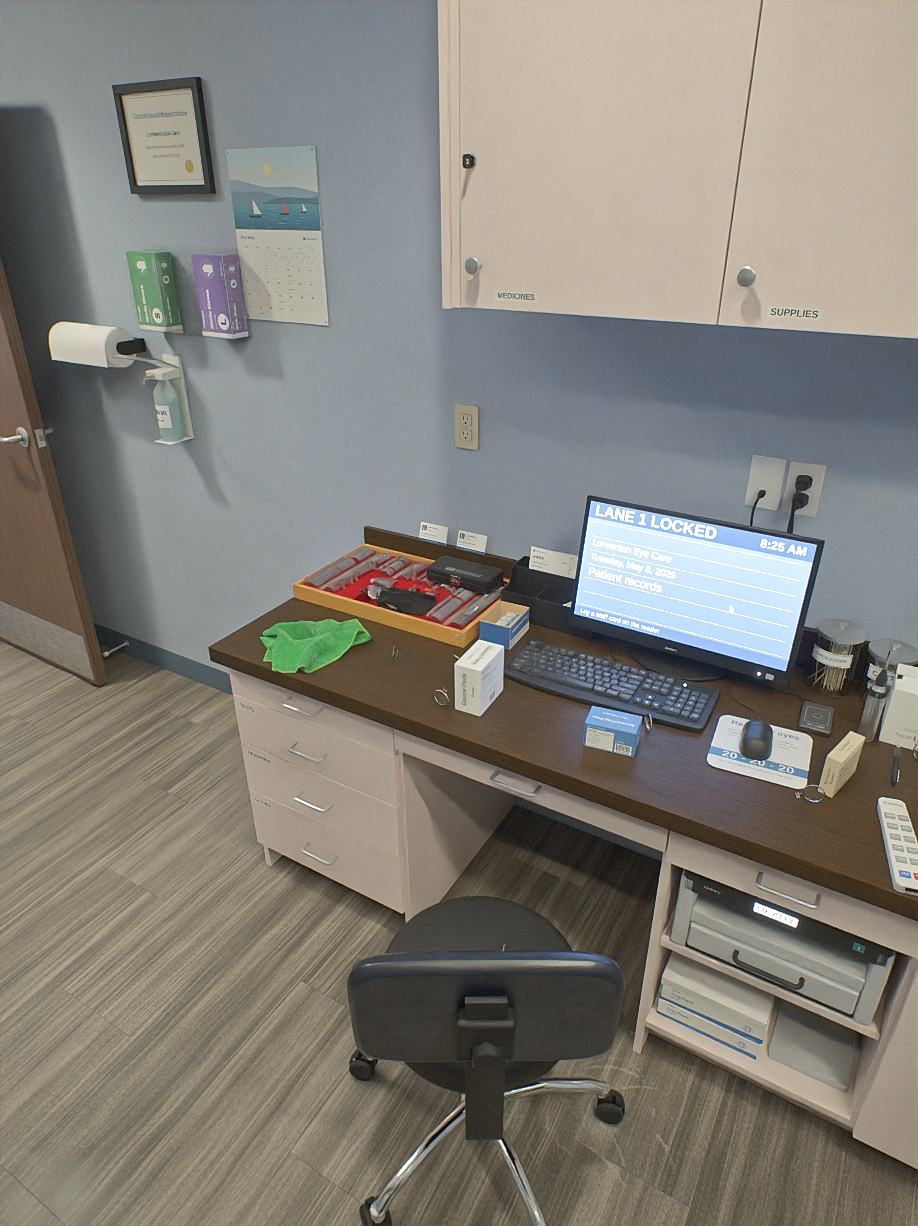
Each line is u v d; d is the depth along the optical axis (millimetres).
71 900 2184
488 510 2111
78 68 2218
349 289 2054
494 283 1496
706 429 1729
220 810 2499
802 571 1570
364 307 2053
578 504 1965
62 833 2414
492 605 1999
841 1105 1567
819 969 1452
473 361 1954
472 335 1927
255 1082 1733
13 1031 1843
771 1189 1541
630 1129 1641
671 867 1528
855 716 1636
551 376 1865
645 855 2318
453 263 1522
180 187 2178
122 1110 1682
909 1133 1453
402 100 1780
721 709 1661
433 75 1723
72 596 2942
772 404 1639
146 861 2310
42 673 3222
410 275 1947
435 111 1752
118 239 2405
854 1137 1527
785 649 1620
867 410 1554
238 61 1952
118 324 2558
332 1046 1805
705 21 1164
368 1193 1540
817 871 1281
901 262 1160
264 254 2143
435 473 2151
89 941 2064
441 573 2084
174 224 2268
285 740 1965
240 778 2635
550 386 1876
